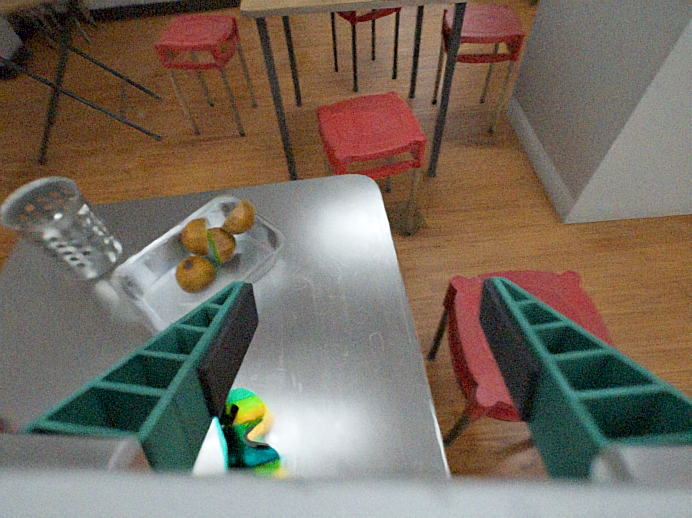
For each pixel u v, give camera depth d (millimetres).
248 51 2517
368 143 1161
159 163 1890
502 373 82
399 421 438
